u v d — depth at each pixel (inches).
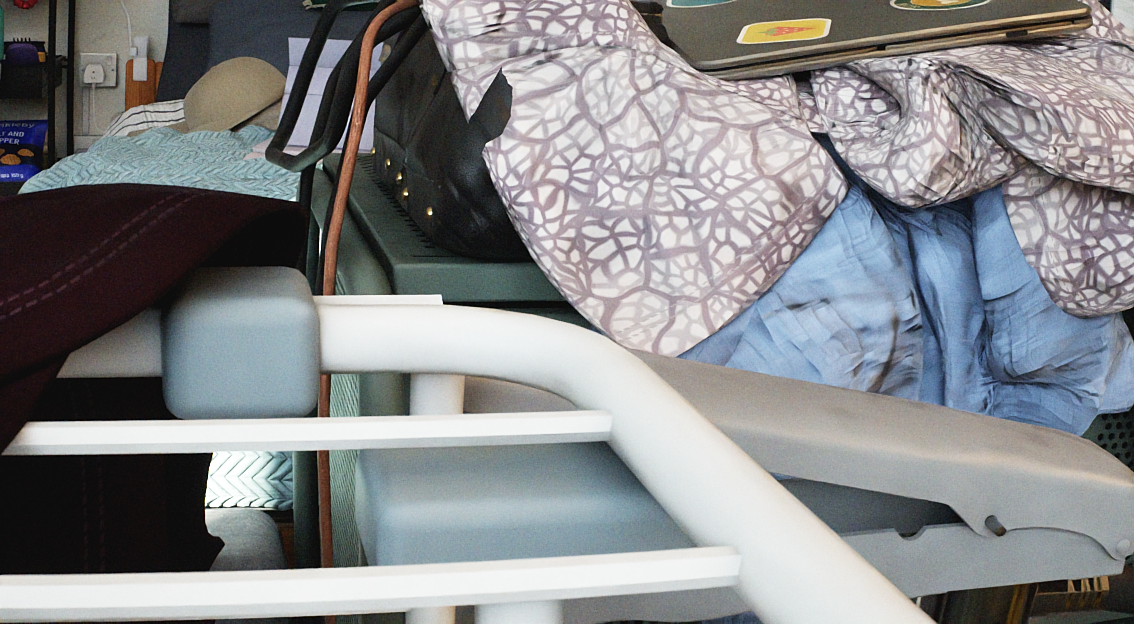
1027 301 24.90
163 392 8.80
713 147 23.17
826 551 5.59
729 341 23.18
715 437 7.01
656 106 23.31
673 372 12.28
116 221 8.67
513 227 24.53
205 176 63.71
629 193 23.29
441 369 9.41
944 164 22.39
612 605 12.17
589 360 8.53
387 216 29.47
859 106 24.05
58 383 10.04
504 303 41.53
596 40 23.92
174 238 8.53
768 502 6.13
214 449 7.18
